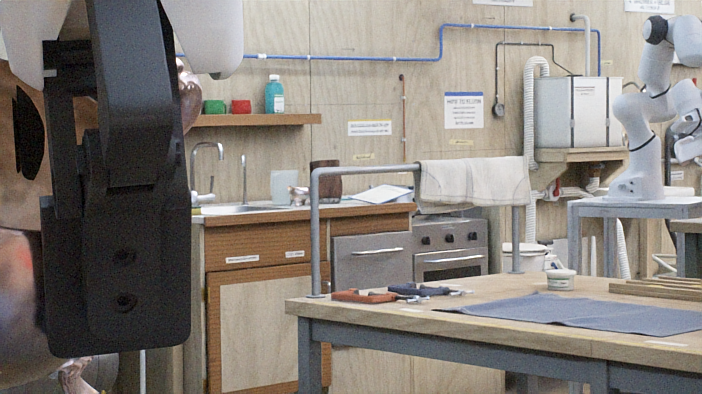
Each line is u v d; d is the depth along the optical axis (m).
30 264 0.339
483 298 3.838
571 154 7.242
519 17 7.384
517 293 3.934
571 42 7.650
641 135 5.523
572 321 3.364
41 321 0.348
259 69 6.315
